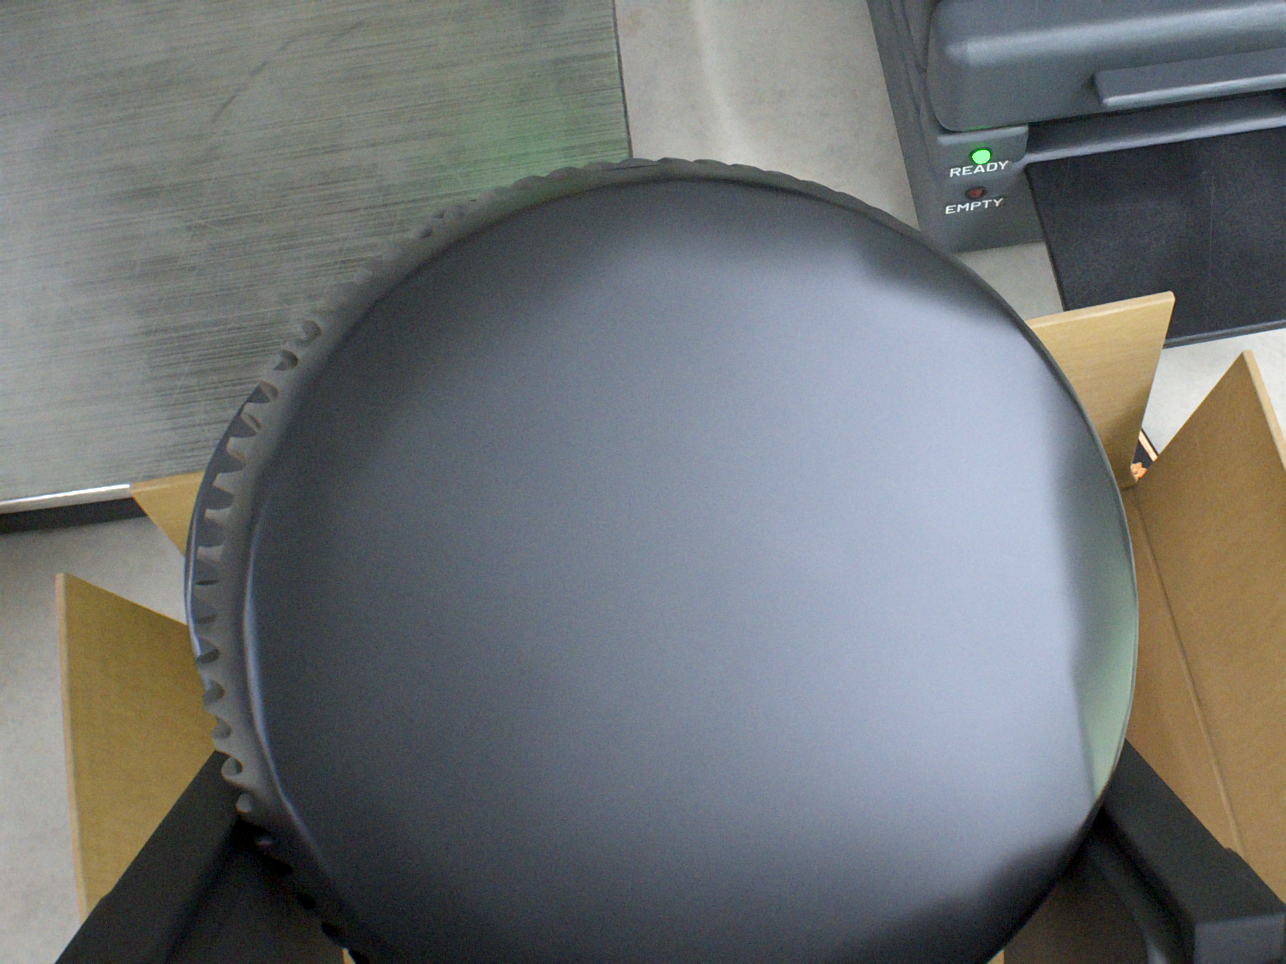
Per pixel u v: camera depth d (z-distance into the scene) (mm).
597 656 87
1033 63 568
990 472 96
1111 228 618
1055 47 565
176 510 396
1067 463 98
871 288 97
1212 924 80
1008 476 97
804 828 88
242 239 633
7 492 570
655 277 93
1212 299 604
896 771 91
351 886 81
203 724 422
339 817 81
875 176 714
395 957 81
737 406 93
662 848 86
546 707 86
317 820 81
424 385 88
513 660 86
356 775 82
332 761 82
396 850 82
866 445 95
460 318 89
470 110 669
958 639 94
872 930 88
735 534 91
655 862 86
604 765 86
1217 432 447
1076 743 95
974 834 91
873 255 97
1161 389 666
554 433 89
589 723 86
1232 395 436
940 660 93
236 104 667
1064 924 99
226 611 84
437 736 84
